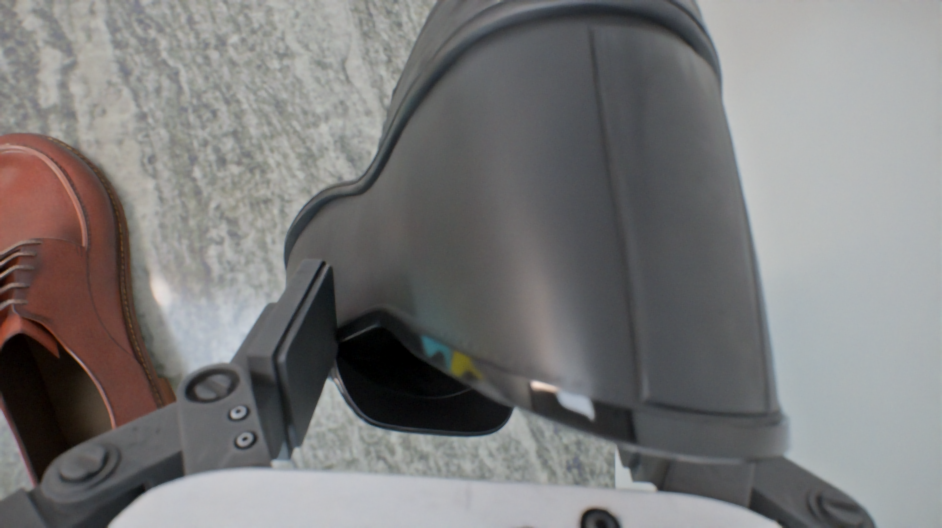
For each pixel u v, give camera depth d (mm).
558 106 70
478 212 69
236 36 453
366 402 158
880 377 220
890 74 230
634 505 69
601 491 70
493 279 64
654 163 65
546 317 59
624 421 52
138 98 424
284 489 67
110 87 422
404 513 64
